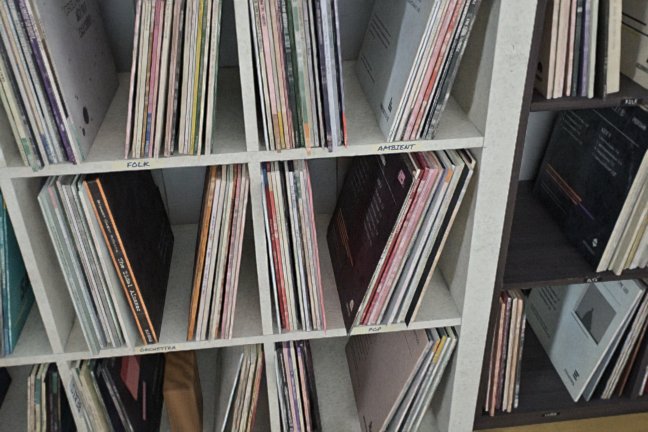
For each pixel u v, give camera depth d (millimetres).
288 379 1177
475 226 1042
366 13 1331
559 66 1019
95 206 950
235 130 997
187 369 1306
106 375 1117
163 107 881
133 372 1259
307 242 1028
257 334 1117
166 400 1266
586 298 1448
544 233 1363
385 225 1034
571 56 1015
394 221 1000
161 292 1180
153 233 1197
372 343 1418
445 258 1222
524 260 1282
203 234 1006
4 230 964
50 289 1044
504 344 1322
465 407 1265
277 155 940
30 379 1112
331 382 1490
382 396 1304
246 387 1148
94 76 1019
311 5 846
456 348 1192
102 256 975
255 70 1234
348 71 1220
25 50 830
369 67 1113
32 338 1118
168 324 1143
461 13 872
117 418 1209
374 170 1146
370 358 1410
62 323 1090
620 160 1185
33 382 1114
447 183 988
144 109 883
